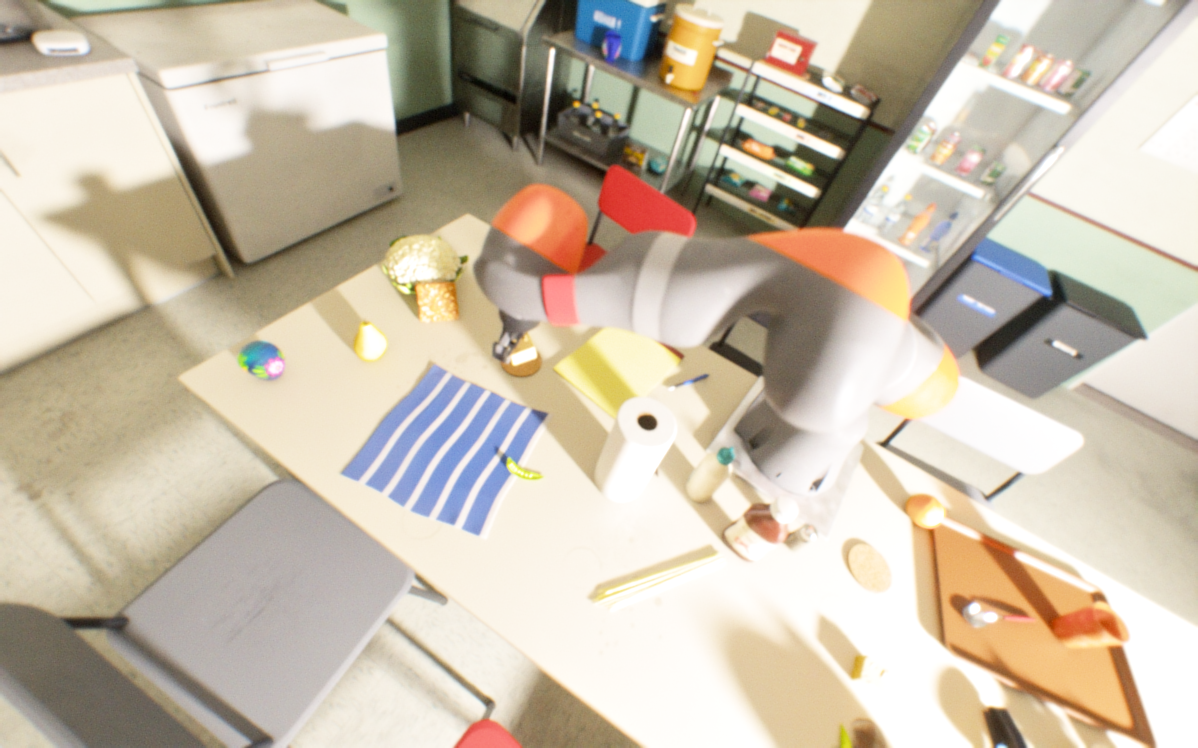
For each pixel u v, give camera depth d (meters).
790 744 0.732
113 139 1.425
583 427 1.042
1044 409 2.658
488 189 2.882
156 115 1.615
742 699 0.760
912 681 0.834
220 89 1.597
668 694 0.743
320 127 1.984
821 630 0.861
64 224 1.425
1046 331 2.432
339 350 1.033
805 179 2.681
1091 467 2.417
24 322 1.459
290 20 1.901
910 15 2.233
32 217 1.354
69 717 0.550
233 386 0.922
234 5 1.883
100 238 1.522
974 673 0.867
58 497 1.335
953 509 1.115
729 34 2.665
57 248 1.439
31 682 0.562
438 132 3.215
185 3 1.826
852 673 0.821
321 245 2.252
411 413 0.970
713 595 0.861
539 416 1.034
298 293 2.029
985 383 2.696
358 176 2.282
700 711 0.736
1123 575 1.996
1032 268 2.440
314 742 1.124
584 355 1.172
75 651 0.672
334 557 1.015
